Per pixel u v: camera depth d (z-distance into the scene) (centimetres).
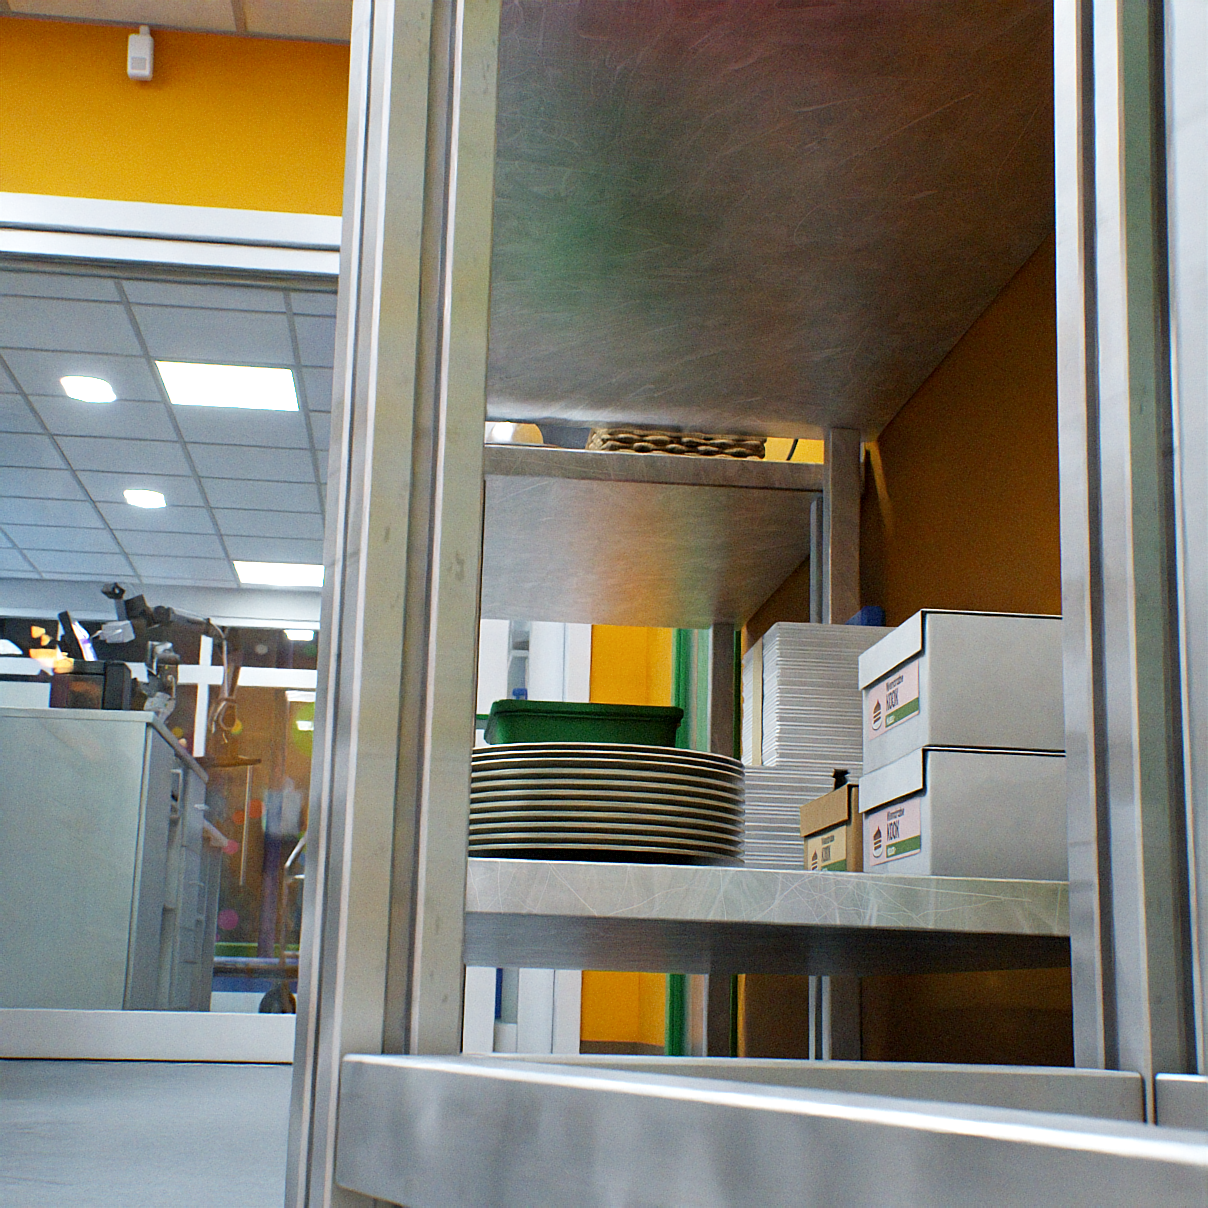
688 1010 397.8
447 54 64.0
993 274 191.8
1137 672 71.7
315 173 507.7
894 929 104.8
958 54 148.7
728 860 116.0
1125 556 72.7
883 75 152.2
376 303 60.6
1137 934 70.0
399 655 58.9
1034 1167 28.3
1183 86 27.7
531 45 148.9
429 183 62.9
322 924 58.9
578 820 112.1
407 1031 57.5
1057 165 79.2
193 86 509.2
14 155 501.0
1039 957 138.9
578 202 177.3
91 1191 159.5
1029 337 187.6
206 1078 385.8
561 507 260.9
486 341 62.0
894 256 187.8
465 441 61.1
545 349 217.0
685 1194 37.3
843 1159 32.6
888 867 124.5
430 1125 49.2
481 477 61.2
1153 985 69.6
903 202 175.4
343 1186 54.8
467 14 63.7
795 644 160.2
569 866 103.7
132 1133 227.2
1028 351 187.7
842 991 229.0
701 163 168.5
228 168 505.7
